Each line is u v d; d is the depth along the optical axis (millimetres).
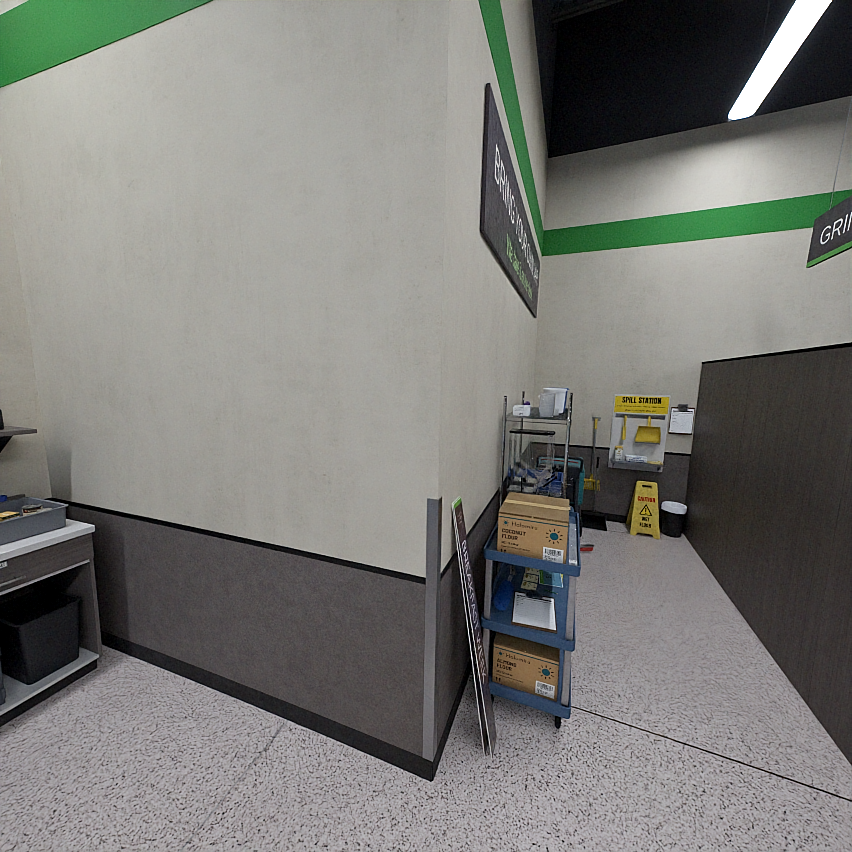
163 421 2034
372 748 1786
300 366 1667
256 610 1958
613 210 4337
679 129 4042
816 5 2581
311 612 1823
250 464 1849
